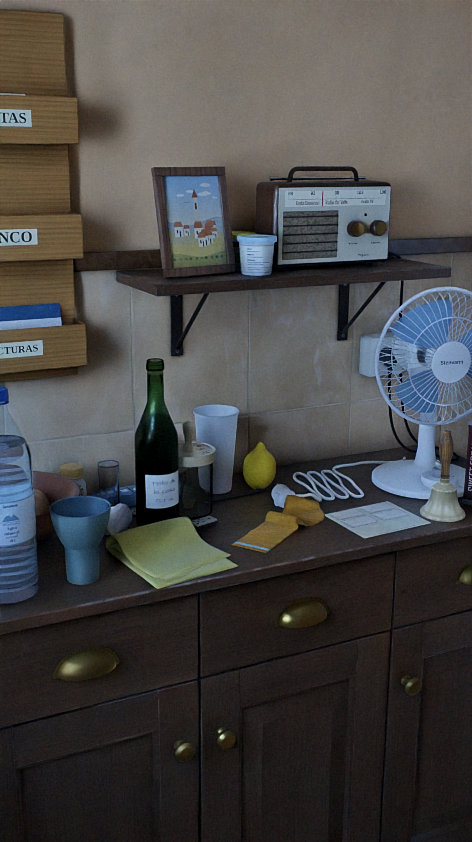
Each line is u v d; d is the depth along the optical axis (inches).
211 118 70.26
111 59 65.98
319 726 66.85
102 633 57.17
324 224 70.47
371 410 83.43
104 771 59.76
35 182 64.99
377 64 75.25
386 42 75.13
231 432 72.03
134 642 58.33
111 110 66.85
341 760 68.92
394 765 71.08
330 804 69.27
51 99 61.80
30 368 65.63
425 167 79.65
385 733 70.10
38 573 59.41
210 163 71.10
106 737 59.15
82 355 67.07
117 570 59.91
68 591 57.04
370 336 80.31
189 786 62.99
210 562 60.72
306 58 72.44
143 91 67.52
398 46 75.69
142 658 58.87
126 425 73.37
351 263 72.80
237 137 71.54
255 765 65.27
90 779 59.44
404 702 69.91
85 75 65.47
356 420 82.98
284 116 72.82
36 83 63.41
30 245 63.54
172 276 65.89
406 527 66.94
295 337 78.14
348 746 68.78
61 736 57.69
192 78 68.87
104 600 56.05
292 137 73.56
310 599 63.49
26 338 64.99
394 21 74.98
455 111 79.60
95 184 67.65
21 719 56.18
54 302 67.65
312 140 74.38
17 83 62.88
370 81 75.35
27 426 69.86
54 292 67.47
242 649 62.12
